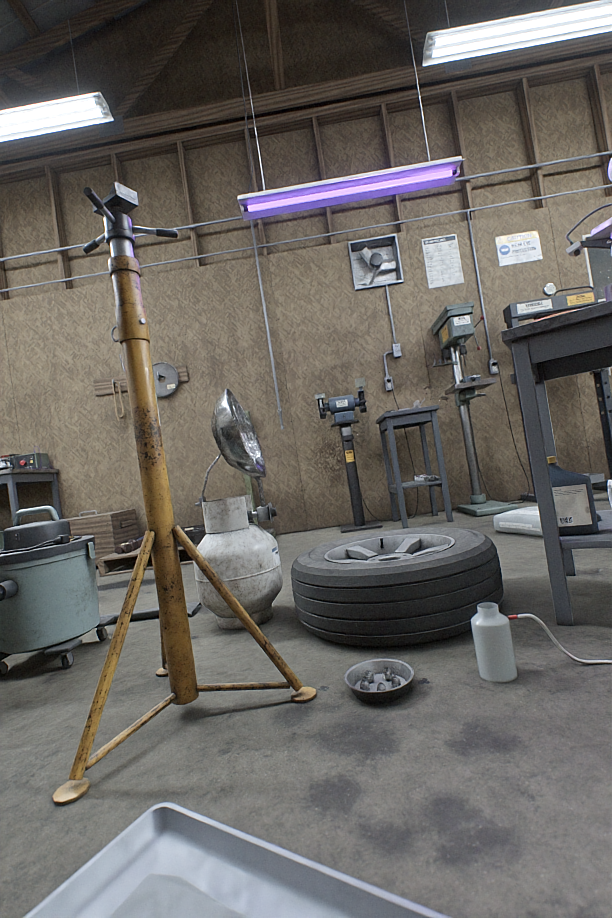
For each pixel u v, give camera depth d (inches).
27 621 53.32
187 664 39.02
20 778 33.39
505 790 25.24
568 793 24.37
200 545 61.57
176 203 158.69
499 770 26.85
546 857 20.85
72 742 37.39
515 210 153.33
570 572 61.30
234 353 152.01
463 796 25.26
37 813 29.21
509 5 146.59
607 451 136.20
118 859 23.90
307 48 157.25
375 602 45.81
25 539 55.82
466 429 138.70
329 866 22.09
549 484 45.66
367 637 46.12
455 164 93.35
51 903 21.19
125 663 53.62
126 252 39.92
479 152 154.17
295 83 157.26
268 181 157.32
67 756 35.40
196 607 73.85
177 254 158.39
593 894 18.88
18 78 153.74
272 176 157.29
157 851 24.56
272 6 122.61
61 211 160.05
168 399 152.79
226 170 158.06
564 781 25.25
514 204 153.37
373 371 149.80
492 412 147.84
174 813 25.95
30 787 32.10
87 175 160.30
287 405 150.93
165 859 23.94
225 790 28.71
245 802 27.37
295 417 150.75
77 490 153.74
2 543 132.31
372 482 149.26
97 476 153.49
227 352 152.12
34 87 153.43
